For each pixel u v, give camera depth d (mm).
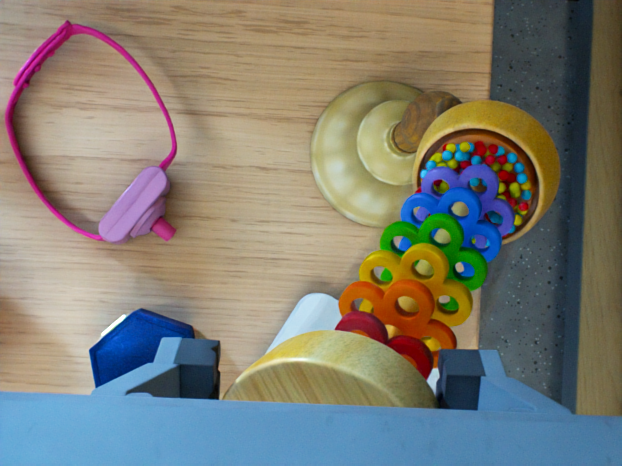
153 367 247
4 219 571
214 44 583
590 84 1322
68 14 578
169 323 527
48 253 572
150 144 578
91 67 578
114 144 577
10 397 214
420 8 593
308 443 201
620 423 211
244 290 579
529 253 1460
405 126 460
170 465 192
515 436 205
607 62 1325
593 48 1324
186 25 583
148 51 580
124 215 546
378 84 582
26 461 192
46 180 573
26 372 568
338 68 588
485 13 596
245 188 581
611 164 1320
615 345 1311
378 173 533
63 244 573
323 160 575
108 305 573
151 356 524
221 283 578
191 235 578
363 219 579
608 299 1313
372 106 552
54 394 217
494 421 210
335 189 575
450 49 594
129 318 525
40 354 569
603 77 1324
